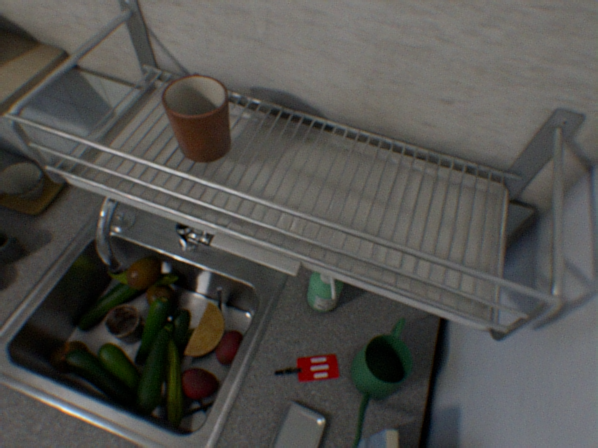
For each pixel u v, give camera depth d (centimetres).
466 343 76.1
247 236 48.6
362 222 55.3
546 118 49.6
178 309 98.4
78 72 73.6
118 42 65.3
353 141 62.0
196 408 93.5
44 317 91.9
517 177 56.5
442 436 72.7
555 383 45.0
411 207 57.2
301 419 78.8
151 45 63.2
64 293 95.6
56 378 88.6
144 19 59.7
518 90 48.1
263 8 51.4
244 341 86.8
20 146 107.2
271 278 95.4
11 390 79.4
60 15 65.2
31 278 92.5
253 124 64.9
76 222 101.4
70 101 82.0
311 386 82.6
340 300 93.5
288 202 56.5
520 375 52.9
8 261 93.0
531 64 45.2
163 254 98.8
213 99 53.4
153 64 65.9
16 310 87.8
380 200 57.6
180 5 55.5
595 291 43.5
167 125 58.2
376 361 85.8
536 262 59.1
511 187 59.6
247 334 87.6
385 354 86.7
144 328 95.7
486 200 53.6
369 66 52.5
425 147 59.8
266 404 80.3
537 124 50.7
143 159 43.0
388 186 59.2
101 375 89.9
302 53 54.5
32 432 75.7
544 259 57.0
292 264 49.6
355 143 62.2
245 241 51.0
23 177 103.5
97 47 68.0
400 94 54.1
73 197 105.6
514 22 42.5
